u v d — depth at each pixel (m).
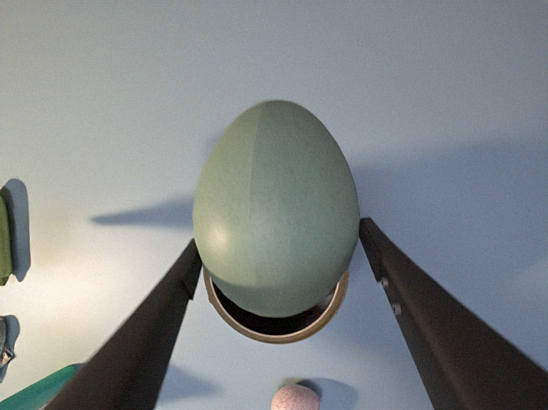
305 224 0.070
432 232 0.434
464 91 0.436
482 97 0.431
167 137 0.524
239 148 0.078
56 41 0.581
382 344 0.439
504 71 0.427
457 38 0.442
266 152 0.075
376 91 0.460
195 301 0.498
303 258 0.071
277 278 0.072
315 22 0.484
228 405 0.478
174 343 0.075
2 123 0.596
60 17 0.582
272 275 0.072
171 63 0.531
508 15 0.430
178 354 0.499
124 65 0.549
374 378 0.439
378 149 0.455
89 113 0.558
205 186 0.081
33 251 0.566
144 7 0.547
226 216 0.073
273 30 0.497
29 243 0.568
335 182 0.077
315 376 0.455
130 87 0.544
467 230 0.426
